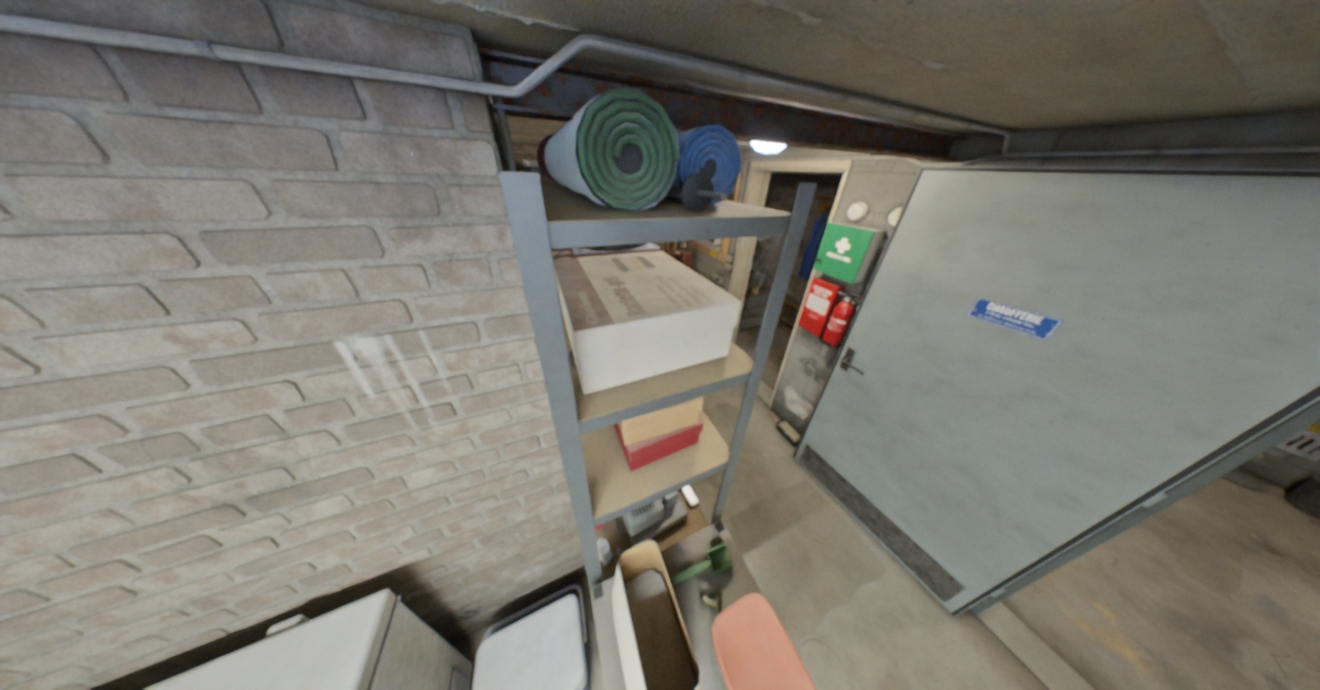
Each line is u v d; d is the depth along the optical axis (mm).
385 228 499
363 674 646
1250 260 663
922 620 1347
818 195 3047
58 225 365
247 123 388
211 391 504
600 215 363
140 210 384
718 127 477
